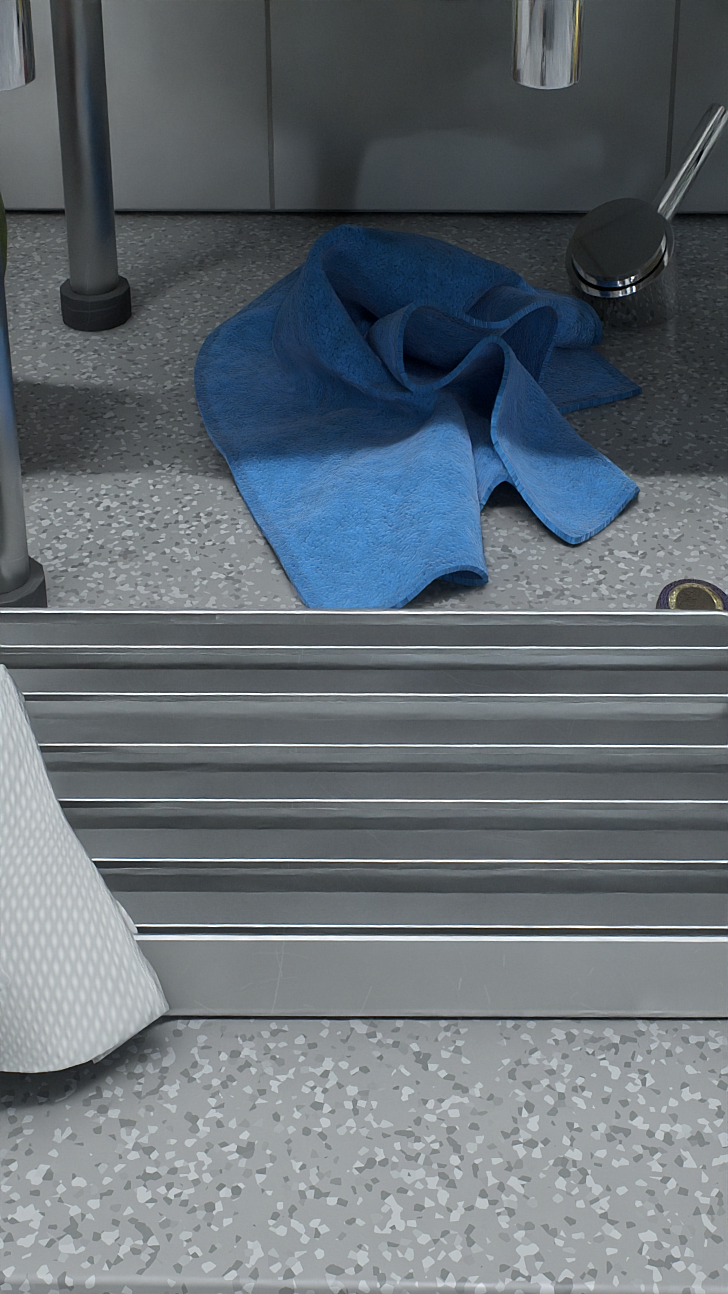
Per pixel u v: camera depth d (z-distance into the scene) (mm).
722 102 881
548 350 711
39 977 434
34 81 885
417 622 565
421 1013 453
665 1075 440
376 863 469
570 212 905
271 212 914
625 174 896
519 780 496
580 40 415
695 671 539
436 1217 405
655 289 788
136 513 665
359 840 475
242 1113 430
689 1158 419
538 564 634
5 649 551
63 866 448
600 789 493
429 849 472
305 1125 427
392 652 551
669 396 742
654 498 672
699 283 838
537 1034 451
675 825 512
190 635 555
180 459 699
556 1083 438
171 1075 440
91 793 492
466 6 865
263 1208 408
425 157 895
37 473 690
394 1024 454
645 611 563
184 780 496
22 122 893
